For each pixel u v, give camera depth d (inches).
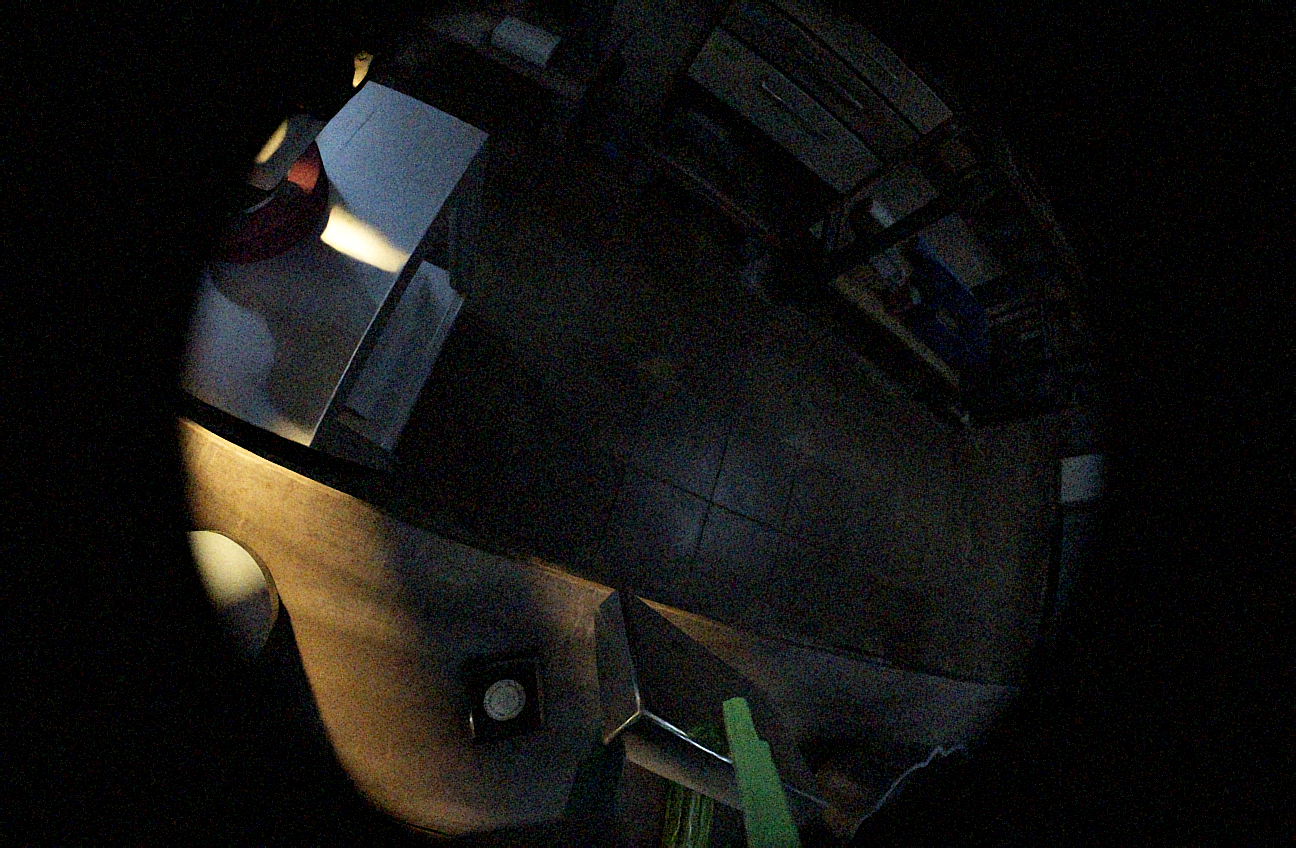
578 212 46.81
